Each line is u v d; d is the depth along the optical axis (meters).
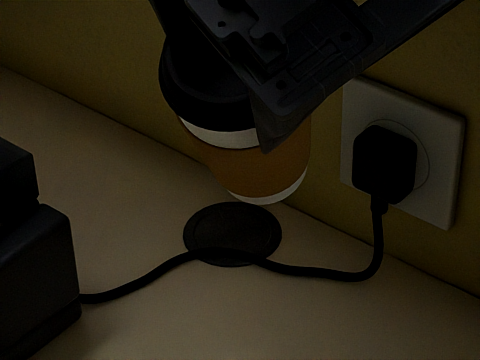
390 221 0.785
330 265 0.792
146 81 0.880
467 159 0.714
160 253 0.805
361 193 0.790
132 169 0.879
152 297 0.771
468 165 0.716
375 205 0.742
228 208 0.839
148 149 0.898
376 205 0.741
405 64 0.708
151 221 0.831
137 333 0.746
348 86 0.734
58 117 0.933
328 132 0.781
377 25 0.443
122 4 0.853
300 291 0.773
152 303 0.767
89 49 0.906
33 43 0.951
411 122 0.714
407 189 0.727
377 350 0.730
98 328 0.750
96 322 0.754
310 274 0.781
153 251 0.807
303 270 0.781
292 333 0.743
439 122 0.700
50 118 0.932
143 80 0.882
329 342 0.737
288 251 0.804
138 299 0.770
